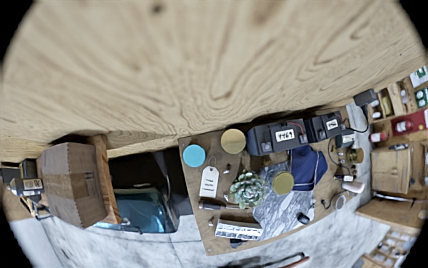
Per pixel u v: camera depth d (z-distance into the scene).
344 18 0.055
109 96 0.128
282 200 0.491
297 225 0.471
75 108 0.116
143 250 1.225
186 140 0.528
